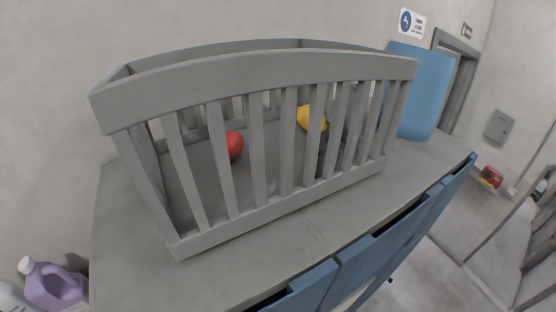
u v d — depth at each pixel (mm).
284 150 224
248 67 145
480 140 1411
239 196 323
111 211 334
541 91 732
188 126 528
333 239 282
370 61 193
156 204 184
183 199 322
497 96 1100
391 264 644
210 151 422
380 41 615
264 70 152
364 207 322
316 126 222
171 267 258
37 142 326
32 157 334
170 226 209
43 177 377
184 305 223
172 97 133
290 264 259
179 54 316
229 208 237
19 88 237
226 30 407
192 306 222
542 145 869
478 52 982
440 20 649
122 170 427
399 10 543
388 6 517
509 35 750
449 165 412
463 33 782
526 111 916
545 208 1948
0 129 249
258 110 176
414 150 454
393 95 251
